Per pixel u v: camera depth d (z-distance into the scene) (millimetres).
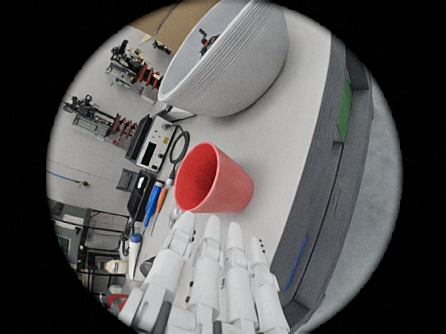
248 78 243
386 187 702
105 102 2720
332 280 749
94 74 2483
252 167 273
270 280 92
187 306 56
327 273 573
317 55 244
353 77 640
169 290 53
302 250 675
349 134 678
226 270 88
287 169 225
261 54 219
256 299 81
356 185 617
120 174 3090
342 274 726
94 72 2473
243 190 227
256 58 219
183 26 449
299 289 622
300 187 216
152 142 554
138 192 622
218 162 187
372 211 724
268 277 93
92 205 2806
